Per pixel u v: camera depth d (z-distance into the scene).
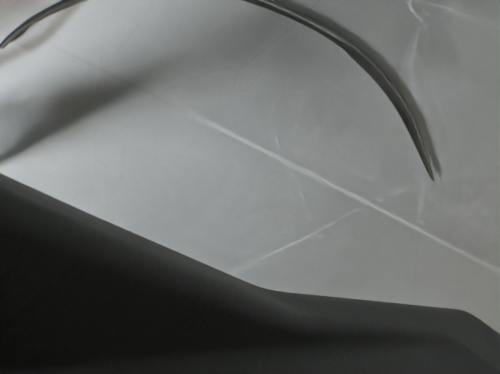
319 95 0.223
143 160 0.231
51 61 0.224
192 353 0.061
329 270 0.239
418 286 0.239
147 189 0.234
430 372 0.083
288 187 0.232
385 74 0.221
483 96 0.221
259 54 0.221
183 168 0.231
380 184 0.230
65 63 0.224
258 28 0.219
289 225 0.235
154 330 0.056
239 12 0.218
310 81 0.222
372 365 0.077
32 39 0.222
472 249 0.235
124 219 0.237
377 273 0.238
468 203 0.231
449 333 0.091
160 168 0.232
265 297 0.065
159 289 0.052
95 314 0.050
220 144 0.229
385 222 0.234
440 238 0.234
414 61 0.219
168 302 0.054
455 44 0.218
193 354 0.061
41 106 0.228
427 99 0.222
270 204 0.233
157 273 0.052
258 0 0.214
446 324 0.093
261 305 0.063
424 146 0.225
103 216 0.237
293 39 0.219
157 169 0.232
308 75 0.222
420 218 0.233
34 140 0.231
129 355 0.056
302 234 0.236
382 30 0.217
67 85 0.226
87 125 0.229
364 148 0.227
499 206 0.231
